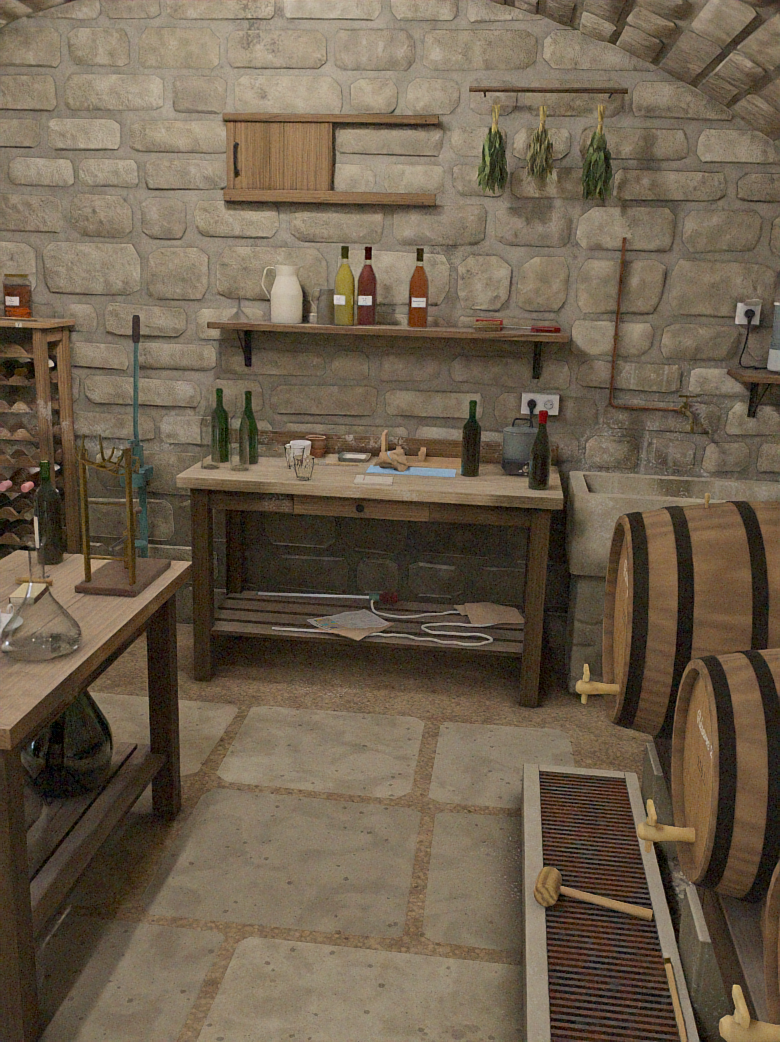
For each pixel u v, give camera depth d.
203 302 4.269
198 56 4.009
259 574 4.541
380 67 3.935
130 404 4.424
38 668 2.148
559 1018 2.119
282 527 4.466
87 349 4.371
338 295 3.975
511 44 3.854
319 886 2.734
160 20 4.006
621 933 2.397
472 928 2.580
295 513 3.821
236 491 3.830
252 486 3.754
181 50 4.011
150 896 2.670
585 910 2.476
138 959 2.429
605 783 3.092
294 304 4.042
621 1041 2.063
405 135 3.985
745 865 1.805
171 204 4.169
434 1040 2.204
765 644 2.291
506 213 4.011
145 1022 2.231
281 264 4.169
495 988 2.368
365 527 4.412
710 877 1.858
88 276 4.290
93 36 4.039
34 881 2.361
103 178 4.175
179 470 4.458
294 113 3.972
